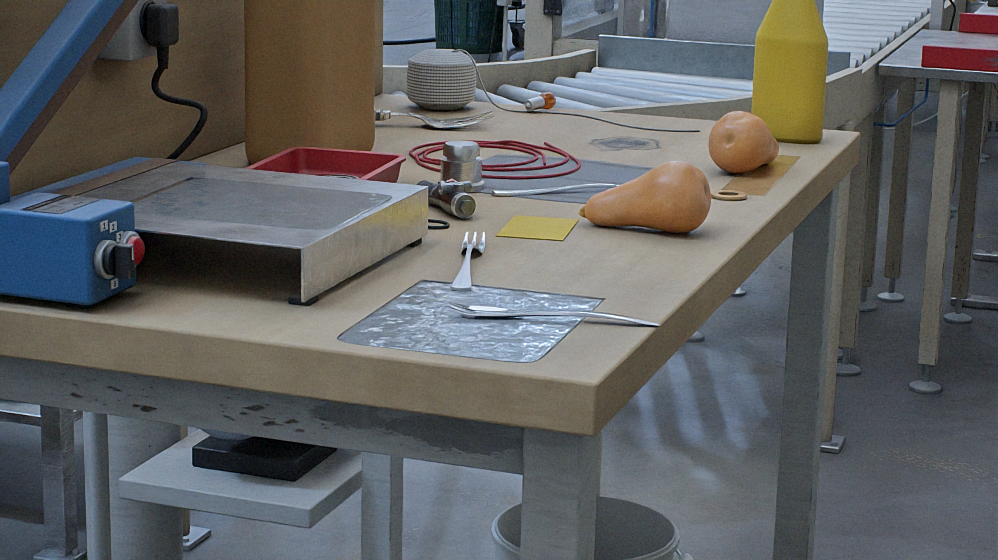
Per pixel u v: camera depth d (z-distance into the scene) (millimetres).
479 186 1930
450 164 1921
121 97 1905
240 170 1754
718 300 1659
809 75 2223
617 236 1752
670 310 1505
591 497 1397
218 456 2644
